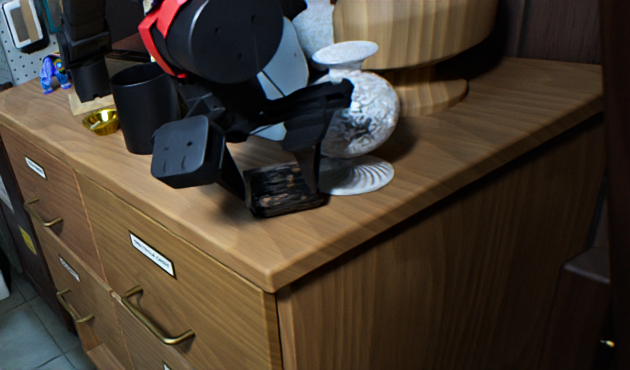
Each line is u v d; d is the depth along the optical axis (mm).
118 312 944
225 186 501
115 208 724
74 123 861
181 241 582
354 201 477
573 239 615
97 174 693
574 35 554
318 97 392
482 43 637
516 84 558
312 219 474
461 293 573
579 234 615
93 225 849
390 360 574
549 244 600
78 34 787
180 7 351
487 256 563
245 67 343
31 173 1074
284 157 576
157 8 400
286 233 468
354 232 452
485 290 588
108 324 1049
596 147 557
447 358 616
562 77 543
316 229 461
